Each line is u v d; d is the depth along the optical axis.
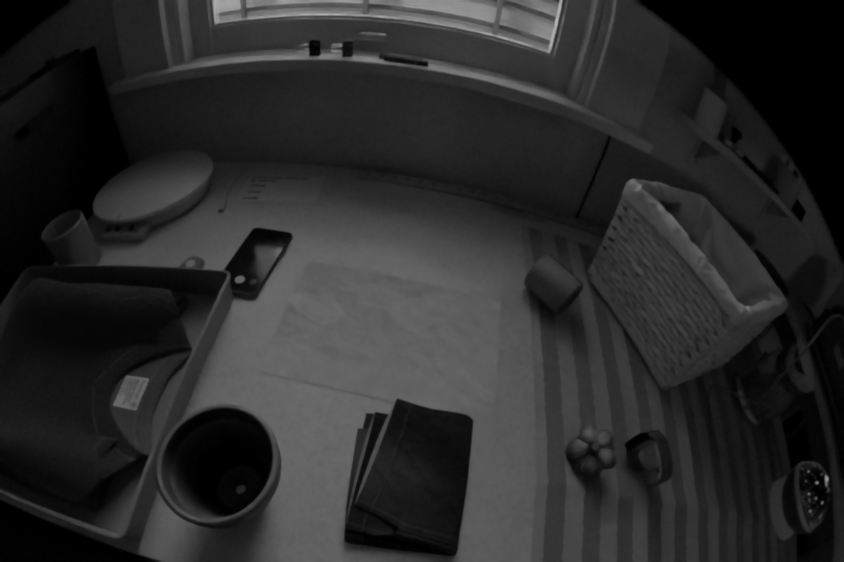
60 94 0.390
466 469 0.428
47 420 0.417
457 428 0.447
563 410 0.478
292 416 0.463
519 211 0.641
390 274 0.562
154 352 0.474
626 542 0.409
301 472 0.436
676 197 0.425
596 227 0.652
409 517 0.407
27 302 0.458
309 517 0.416
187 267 0.547
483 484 0.437
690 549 0.403
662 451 0.389
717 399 0.504
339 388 0.479
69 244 0.493
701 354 0.401
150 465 0.384
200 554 0.395
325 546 0.405
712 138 0.315
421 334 0.517
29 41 0.258
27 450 0.371
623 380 0.502
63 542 0.804
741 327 0.336
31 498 0.403
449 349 0.509
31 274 0.521
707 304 0.363
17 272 0.497
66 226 0.520
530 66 0.451
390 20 0.433
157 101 0.569
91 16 0.299
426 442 0.444
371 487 0.421
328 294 0.540
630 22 0.227
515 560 0.402
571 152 0.555
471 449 0.454
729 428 0.481
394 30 0.447
